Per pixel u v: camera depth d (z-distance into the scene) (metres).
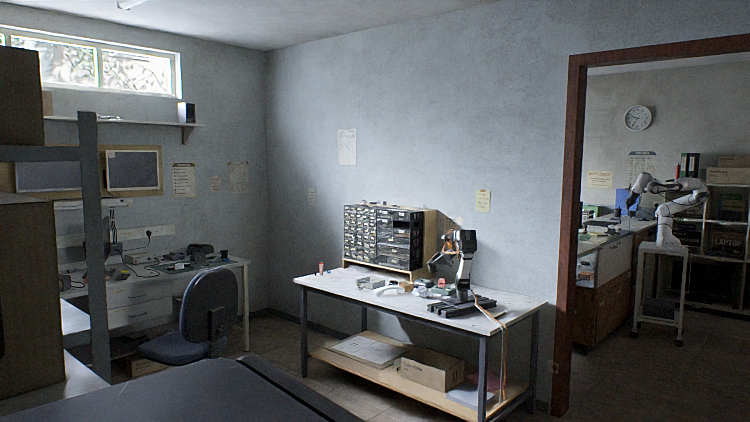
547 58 3.058
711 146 5.474
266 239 5.095
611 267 4.336
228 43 4.558
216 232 4.662
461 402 2.963
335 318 4.531
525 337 3.306
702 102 5.495
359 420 0.154
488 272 3.450
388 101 3.914
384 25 3.869
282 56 4.724
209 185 4.568
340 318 4.487
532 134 3.160
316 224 4.598
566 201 3.040
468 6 3.350
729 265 5.432
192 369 0.189
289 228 4.866
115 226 3.983
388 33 3.859
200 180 4.497
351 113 4.189
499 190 3.344
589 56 2.883
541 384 3.259
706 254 5.287
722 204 5.374
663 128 5.766
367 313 4.257
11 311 0.503
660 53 2.645
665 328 4.844
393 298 3.182
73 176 3.589
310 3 3.311
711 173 5.206
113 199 3.888
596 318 4.109
